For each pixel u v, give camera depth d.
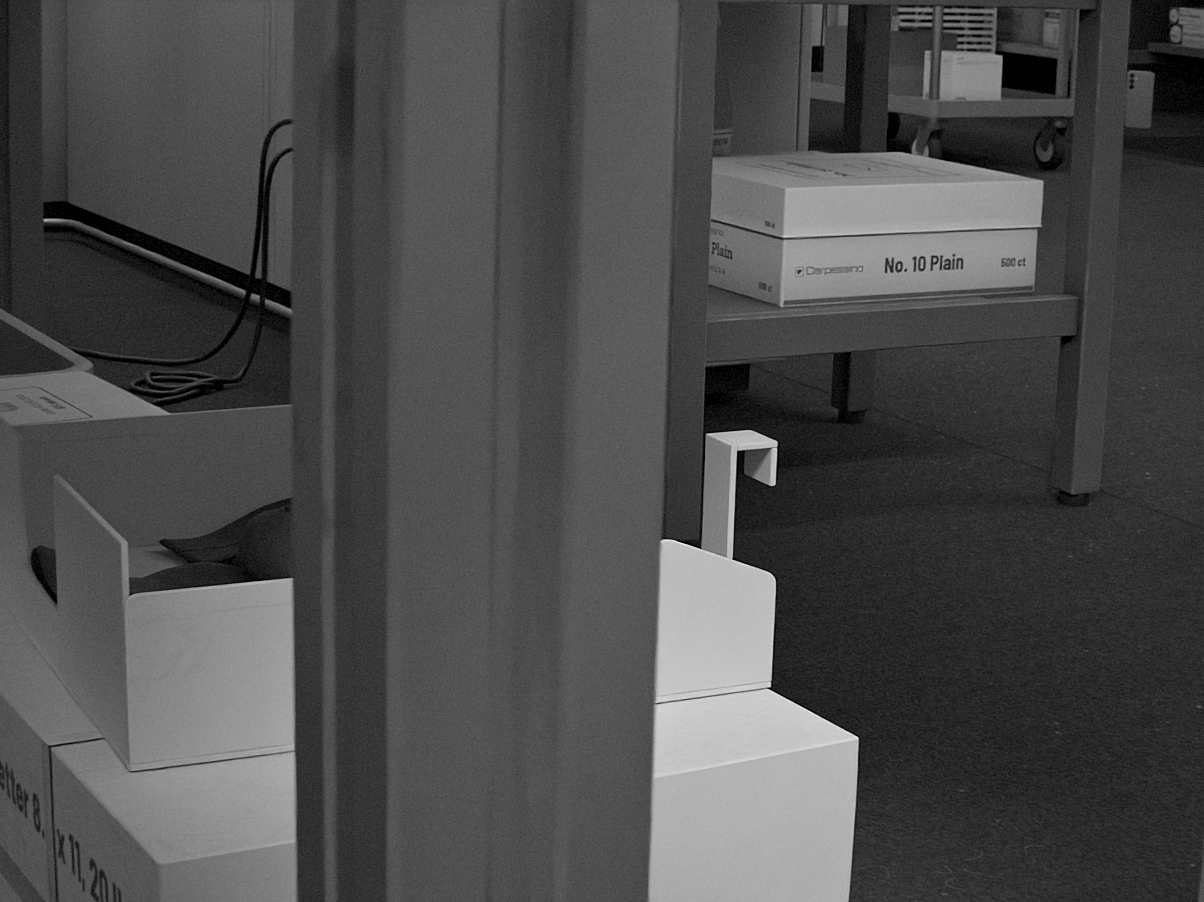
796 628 2.018
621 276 0.369
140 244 3.894
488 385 0.363
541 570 0.384
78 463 1.168
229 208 3.448
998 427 2.809
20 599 1.060
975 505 2.443
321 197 0.377
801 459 2.621
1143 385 3.083
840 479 2.537
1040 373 3.140
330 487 0.387
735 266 2.341
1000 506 2.442
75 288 3.591
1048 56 7.587
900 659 1.942
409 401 0.357
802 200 2.257
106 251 3.957
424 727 0.371
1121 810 1.622
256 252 2.954
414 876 0.376
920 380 3.070
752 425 2.782
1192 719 1.809
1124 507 2.451
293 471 0.400
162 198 3.698
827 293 2.295
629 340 0.372
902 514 2.400
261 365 3.048
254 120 3.335
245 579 1.089
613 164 0.364
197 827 0.848
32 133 2.396
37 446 1.156
